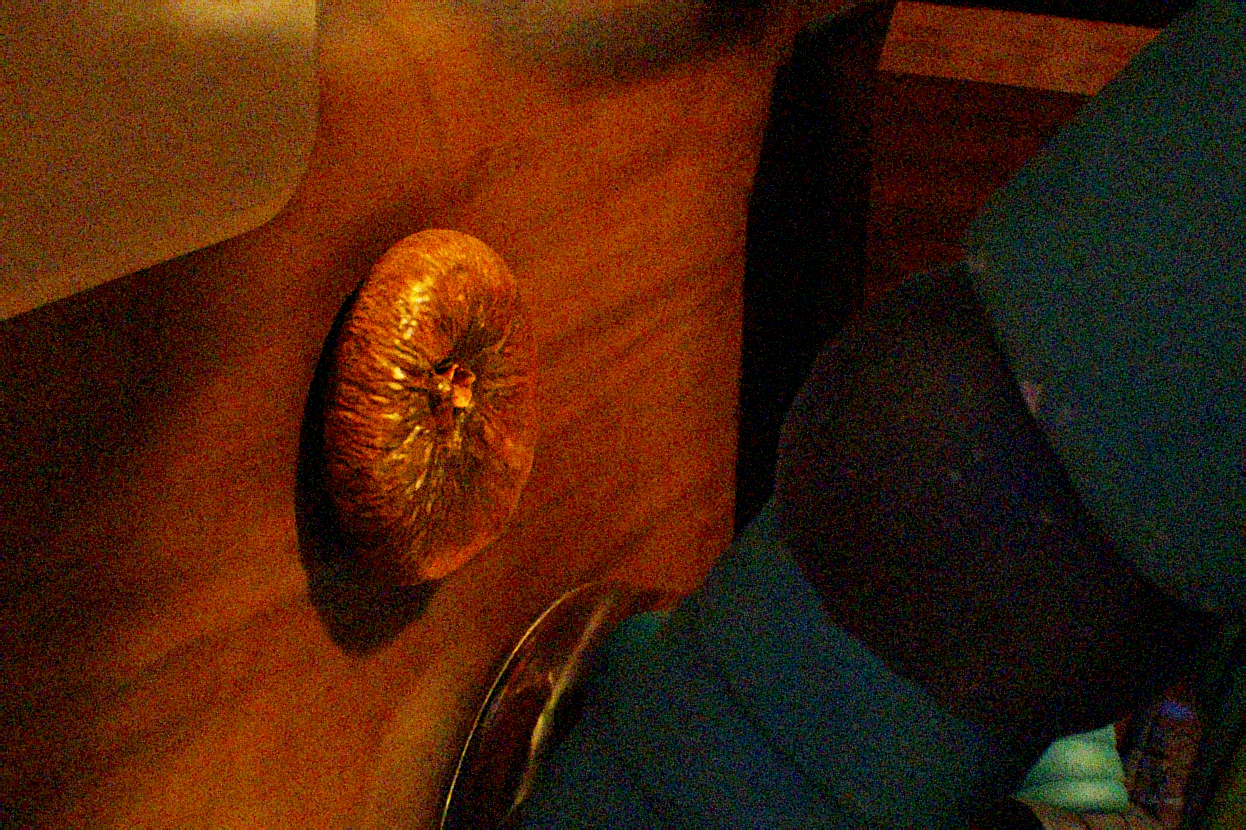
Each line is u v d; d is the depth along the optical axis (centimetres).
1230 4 6.9
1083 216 7.1
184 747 22.3
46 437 18.9
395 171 24.8
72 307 18.9
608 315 32.5
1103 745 15.4
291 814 25.0
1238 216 6.5
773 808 8.1
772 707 8.0
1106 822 14.9
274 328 22.7
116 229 16.8
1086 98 34.3
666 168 33.9
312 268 23.3
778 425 43.1
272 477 23.2
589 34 29.8
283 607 24.0
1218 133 6.6
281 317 22.8
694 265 36.1
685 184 35.0
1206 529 6.8
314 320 23.5
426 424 23.7
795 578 8.0
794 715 8.0
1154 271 6.8
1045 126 34.8
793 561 8.1
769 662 8.1
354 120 23.6
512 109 27.7
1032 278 7.2
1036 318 7.2
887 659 7.8
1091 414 7.0
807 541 7.9
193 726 22.4
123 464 20.2
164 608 21.4
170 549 21.4
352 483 23.4
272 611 23.7
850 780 8.0
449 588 28.5
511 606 30.8
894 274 37.2
